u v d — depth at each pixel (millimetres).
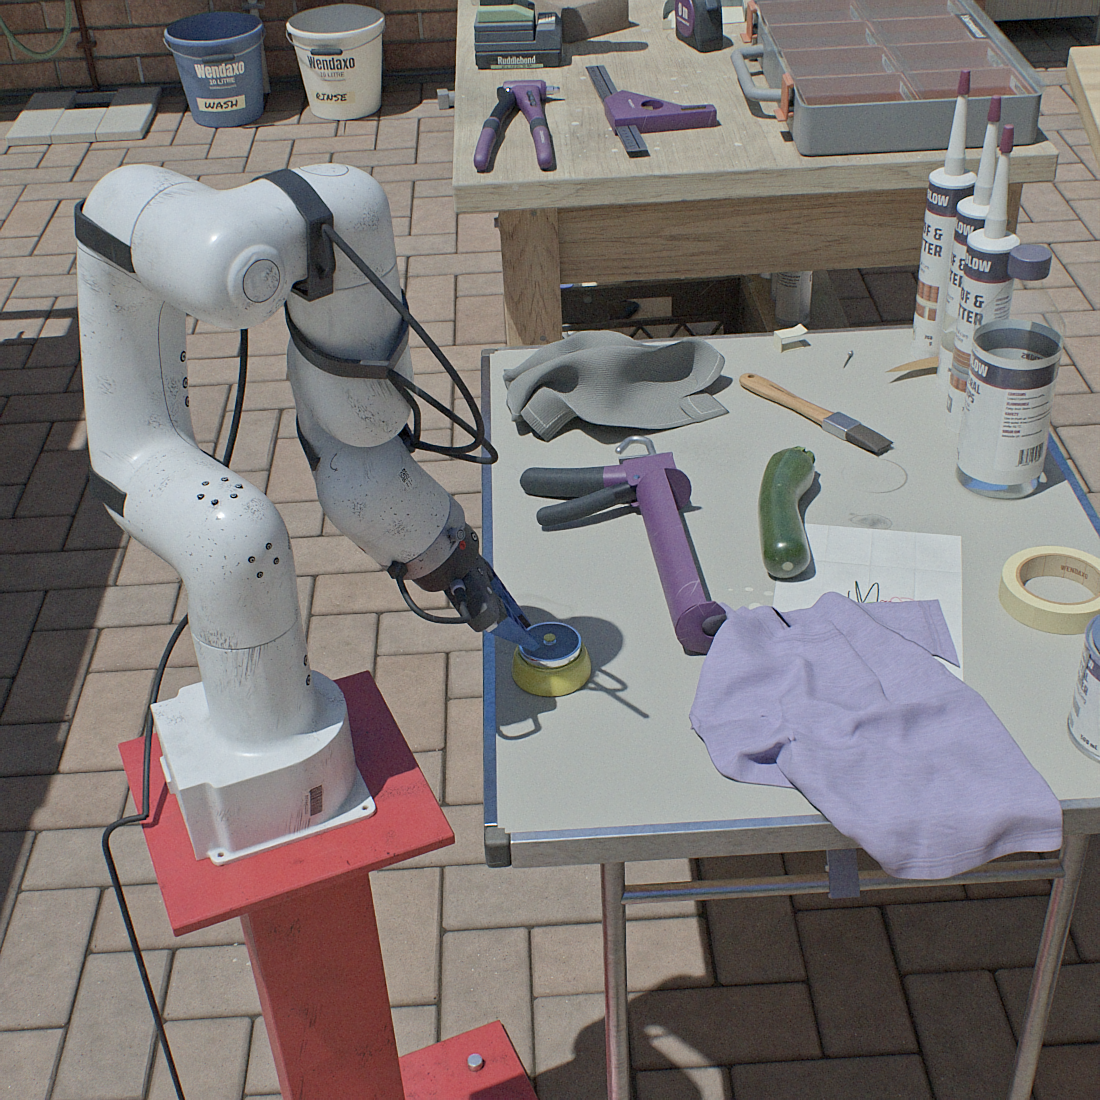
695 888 1334
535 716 1305
